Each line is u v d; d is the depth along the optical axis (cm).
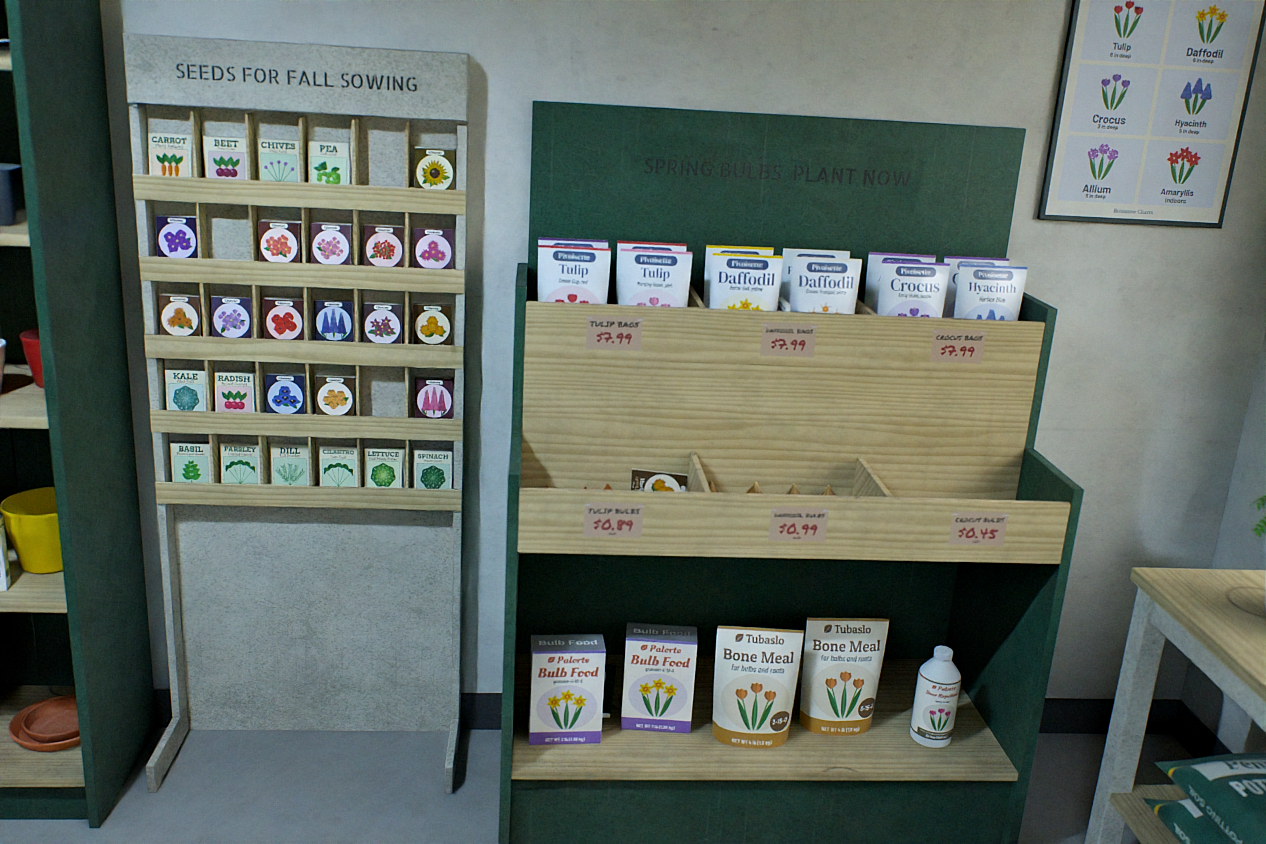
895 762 243.1
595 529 216.4
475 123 240.7
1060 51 245.5
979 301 240.1
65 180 213.6
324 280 241.2
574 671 237.3
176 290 245.0
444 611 272.9
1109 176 252.8
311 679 275.6
